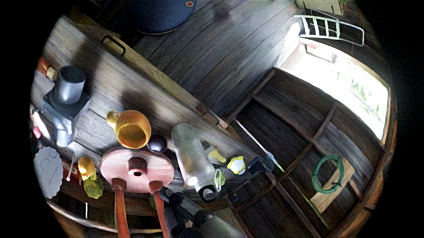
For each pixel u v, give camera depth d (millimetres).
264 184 1031
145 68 714
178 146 275
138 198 468
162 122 306
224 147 500
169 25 575
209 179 223
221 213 856
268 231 717
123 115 197
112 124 182
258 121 1420
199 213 82
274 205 850
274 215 789
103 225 152
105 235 147
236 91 1488
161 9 475
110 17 415
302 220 537
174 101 289
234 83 1404
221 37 1002
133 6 364
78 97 114
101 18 361
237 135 1310
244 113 1611
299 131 962
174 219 84
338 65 2098
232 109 1639
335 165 567
